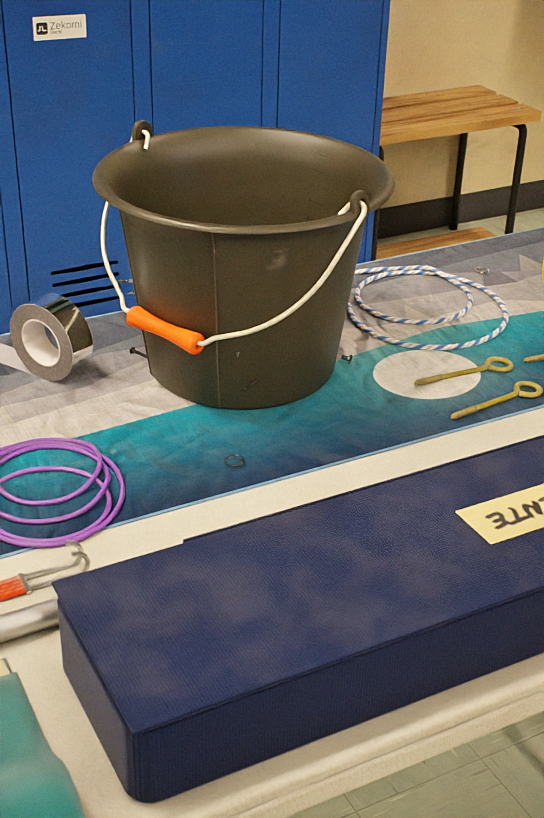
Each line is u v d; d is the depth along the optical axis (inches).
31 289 102.01
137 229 46.84
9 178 96.26
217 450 47.43
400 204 141.14
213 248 45.04
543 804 68.77
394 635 33.60
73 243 101.80
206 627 33.69
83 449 46.91
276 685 32.06
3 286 100.62
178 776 31.86
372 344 55.75
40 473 45.70
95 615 34.02
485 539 37.62
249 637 33.37
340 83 106.82
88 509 43.53
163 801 32.23
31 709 34.89
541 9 137.24
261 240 44.69
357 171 51.26
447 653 35.04
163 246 46.08
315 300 47.70
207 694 31.40
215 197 54.59
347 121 109.14
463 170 141.27
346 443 48.13
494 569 36.31
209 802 32.25
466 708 35.66
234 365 48.51
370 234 116.79
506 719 36.86
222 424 49.16
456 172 141.32
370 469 46.60
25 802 30.77
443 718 35.30
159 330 47.99
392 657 33.86
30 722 34.45
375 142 111.76
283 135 53.78
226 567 36.06
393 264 63.91
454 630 34.65
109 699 31.50
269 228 43.67
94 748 33.80
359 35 105.38
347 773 34.26
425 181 141.27
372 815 67.74
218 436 48.34
